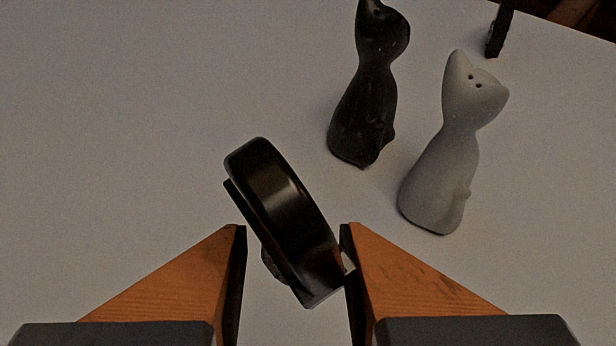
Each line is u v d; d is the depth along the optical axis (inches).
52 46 17.87
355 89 13.29
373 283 3.65
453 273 12.26
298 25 19.15
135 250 12.44
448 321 2.99
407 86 16.92
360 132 13.64
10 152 14.48
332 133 14.24
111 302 3.42
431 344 2.83
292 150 14.83
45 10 19.39
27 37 18.19
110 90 16.38
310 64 17.57
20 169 14.07
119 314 3.28
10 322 11.14
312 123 15.61
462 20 19.70
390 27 11.52
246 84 16.77
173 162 14.39
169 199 13.51
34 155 14.43
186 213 13.22
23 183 13.74
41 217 13.02
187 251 4.15
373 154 13.89
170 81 16.76
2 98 15.99
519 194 13.95
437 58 18.01
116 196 13.53
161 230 12.85
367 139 13.77
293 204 2.65
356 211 13.42
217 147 14.83
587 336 11.28
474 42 18.73
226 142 14.97
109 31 18.57
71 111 15.68
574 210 13.64
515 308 11.69
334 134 14.14
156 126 15.34
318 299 3.62
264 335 11.10
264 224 2.65
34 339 2.86
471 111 10.47
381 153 14.84
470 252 12.67
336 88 16.75
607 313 11.66
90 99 16.07
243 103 16.14
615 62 18.15
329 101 16.31
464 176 12.18
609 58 18.31
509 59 18.09
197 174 14.12
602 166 14.74
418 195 12.40
